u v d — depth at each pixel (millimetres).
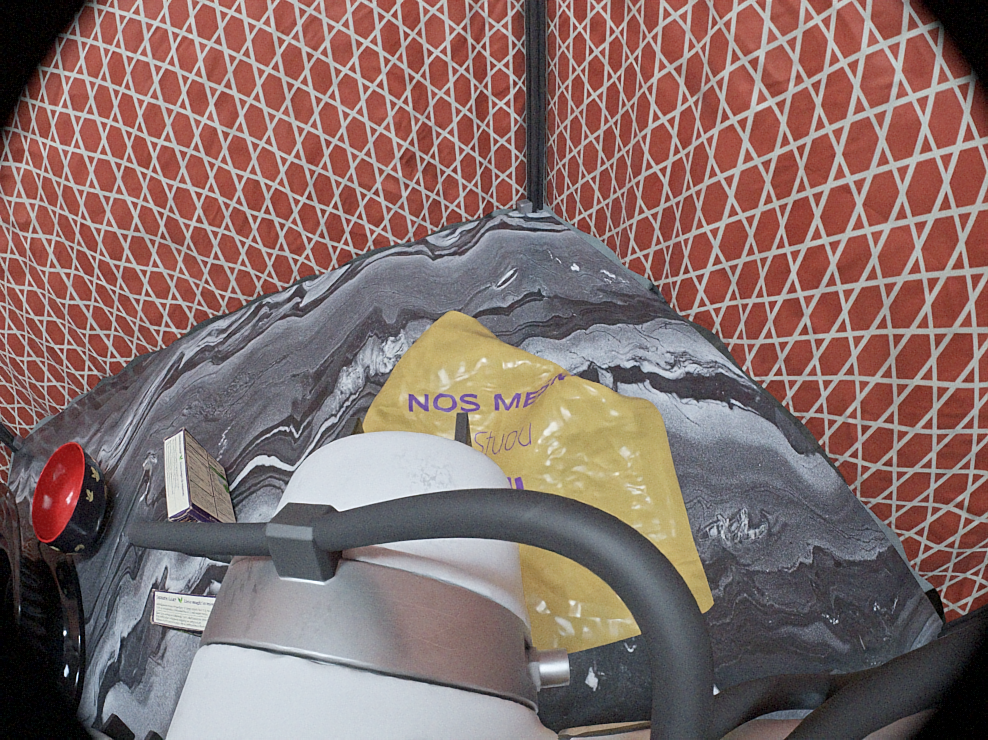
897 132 150
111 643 185
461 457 110
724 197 328
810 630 210
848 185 209
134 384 405
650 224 446
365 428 356
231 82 304
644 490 284
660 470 290
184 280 428
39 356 313
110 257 327
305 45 320
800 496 291
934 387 185
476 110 483
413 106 438
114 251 328
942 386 177
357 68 369
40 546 207
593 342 424
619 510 283
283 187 425
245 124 349
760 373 371
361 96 397
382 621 53
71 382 372
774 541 268
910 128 138
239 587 56
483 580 71
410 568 65
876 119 160
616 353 413
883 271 211
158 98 259
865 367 255
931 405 189
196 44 243
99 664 163
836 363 283
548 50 439
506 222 598
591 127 454
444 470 103
